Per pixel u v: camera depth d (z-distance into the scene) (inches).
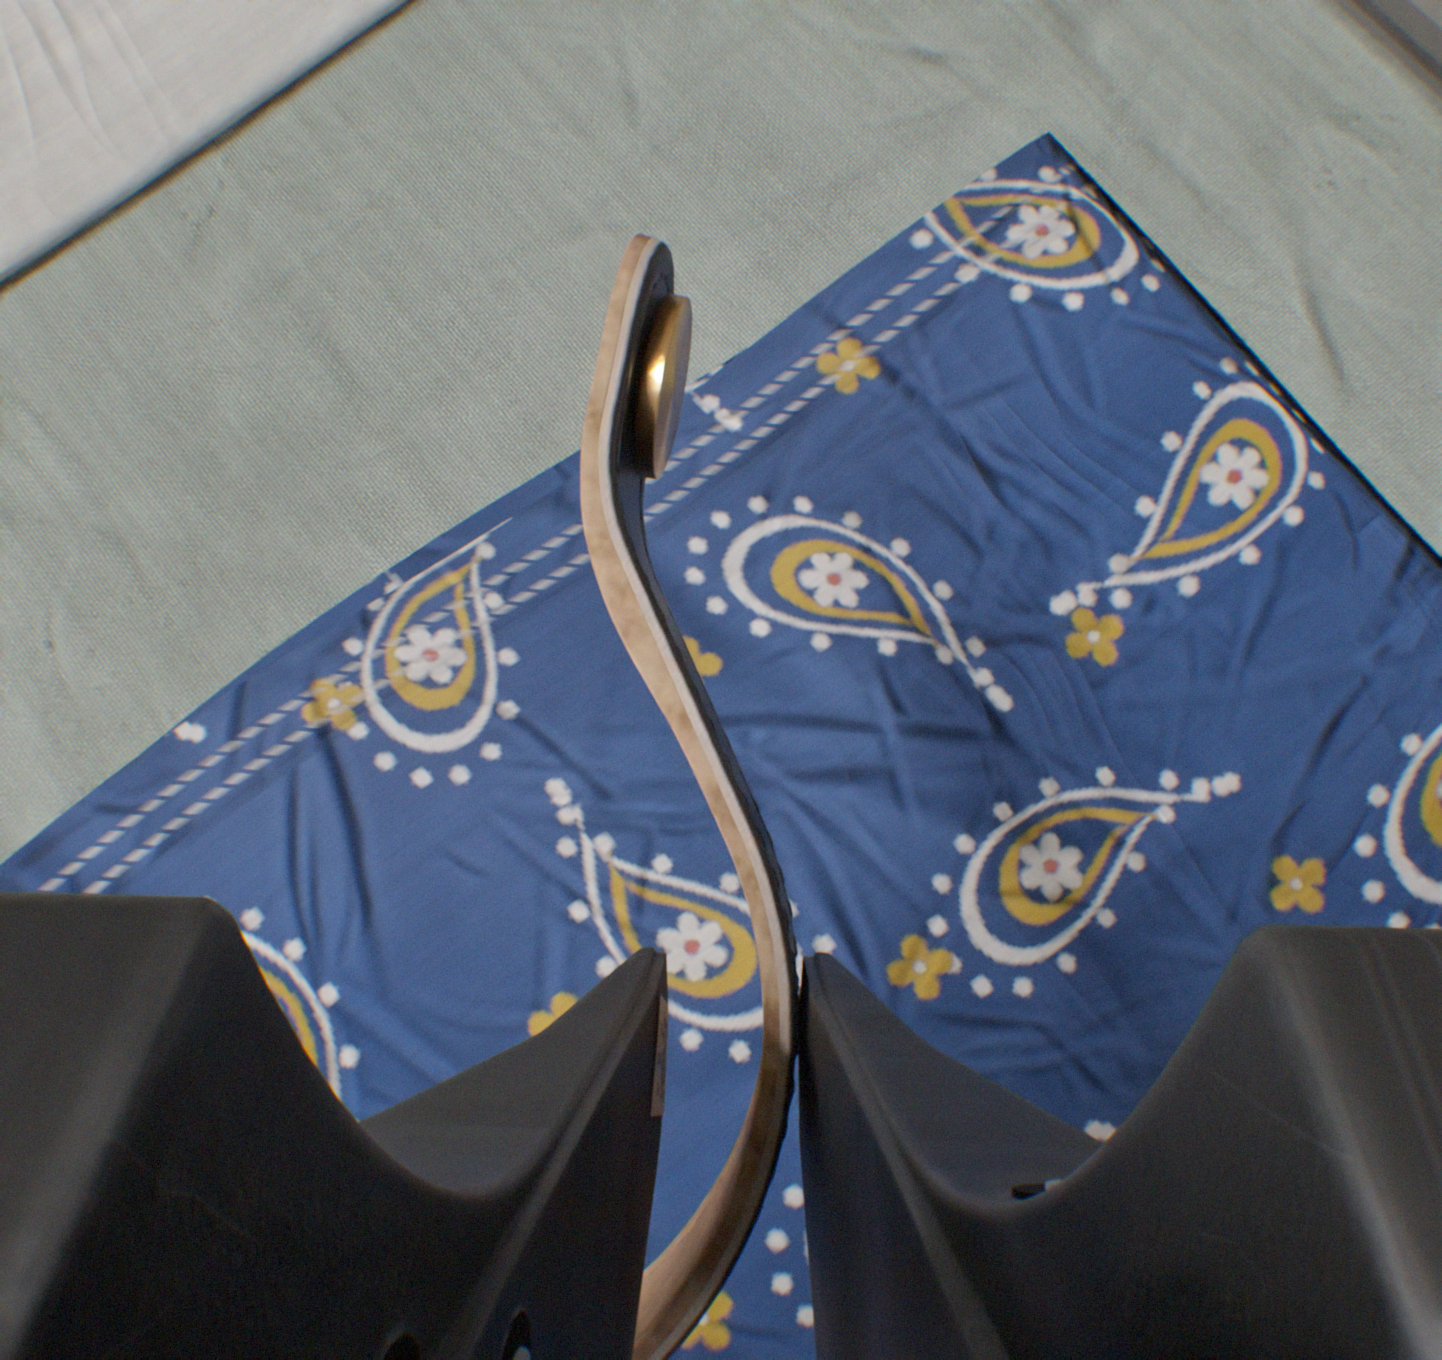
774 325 9.62
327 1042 8.56
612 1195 3.90
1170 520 9.16
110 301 9.82
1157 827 8.70
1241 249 9.65
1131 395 9.37
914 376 9.43
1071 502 9.20
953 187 9.82
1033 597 9.06
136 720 9.13
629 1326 4.64
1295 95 9.91
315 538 9.37
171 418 9.60
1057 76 9.99
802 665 9.00
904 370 9.45
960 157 9.87
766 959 4.94
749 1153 4.90
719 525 9.23
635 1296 4.78
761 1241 8.23
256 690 9.07
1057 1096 8.36
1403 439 9.30
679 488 9.30
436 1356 2.10
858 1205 3.59
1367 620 8.97
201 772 8.96
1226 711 8.85
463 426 9.52
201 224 9.93
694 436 9.38
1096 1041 8.43
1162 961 8.52
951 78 10.02
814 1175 4.78
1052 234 9.66
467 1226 2.26
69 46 9.92
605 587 5.02
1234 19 10.06
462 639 9.11
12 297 9.85
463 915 8.71
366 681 9.06
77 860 8.86
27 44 9.93
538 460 9.45
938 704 8.92
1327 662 8.91
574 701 8.99
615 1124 3.86
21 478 9.53
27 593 9.35
